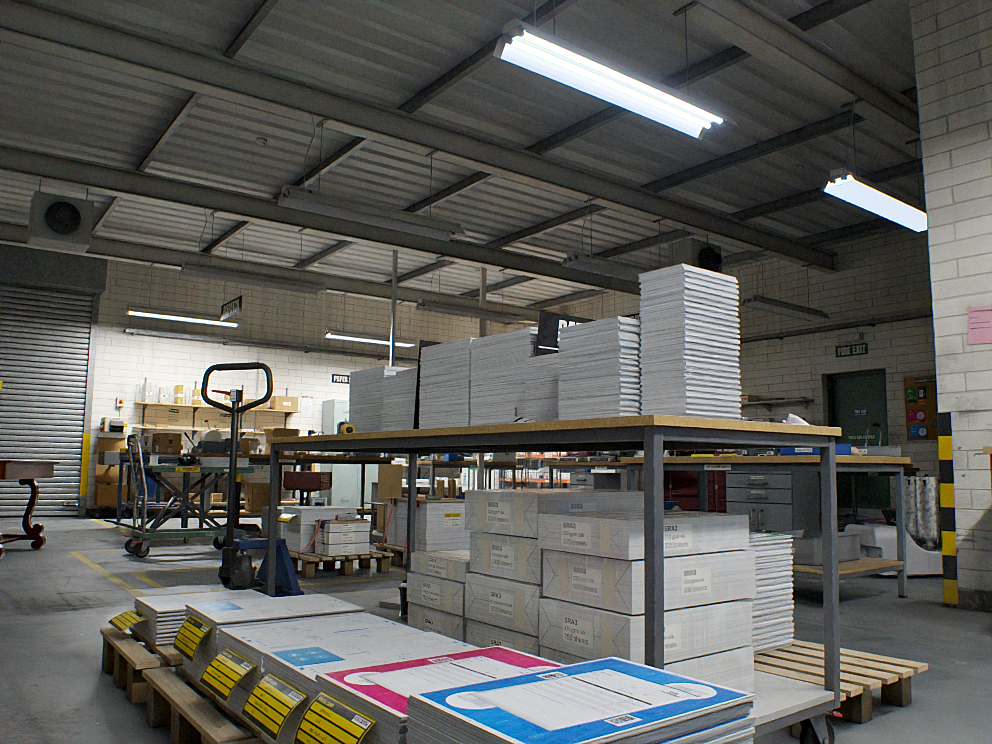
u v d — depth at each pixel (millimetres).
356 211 6133
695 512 2040
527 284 12988
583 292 13415
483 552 2219
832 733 2005
